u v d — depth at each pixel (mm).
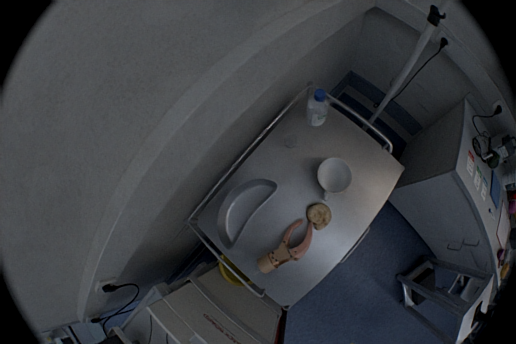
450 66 334
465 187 333
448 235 591
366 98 1163
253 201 536
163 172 332
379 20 498
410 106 829
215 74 295
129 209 307
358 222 458
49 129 115
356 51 842
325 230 477
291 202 513
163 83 254
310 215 473
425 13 215
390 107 991
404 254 1054
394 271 1048
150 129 302
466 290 548
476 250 335
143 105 253
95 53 118
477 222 308
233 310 584
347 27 542
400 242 1088
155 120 298
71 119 146
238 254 517
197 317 432
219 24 235
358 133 503
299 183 518
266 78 375
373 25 560
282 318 787
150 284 881
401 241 1087
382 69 799
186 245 932
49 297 161
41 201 137
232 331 465
